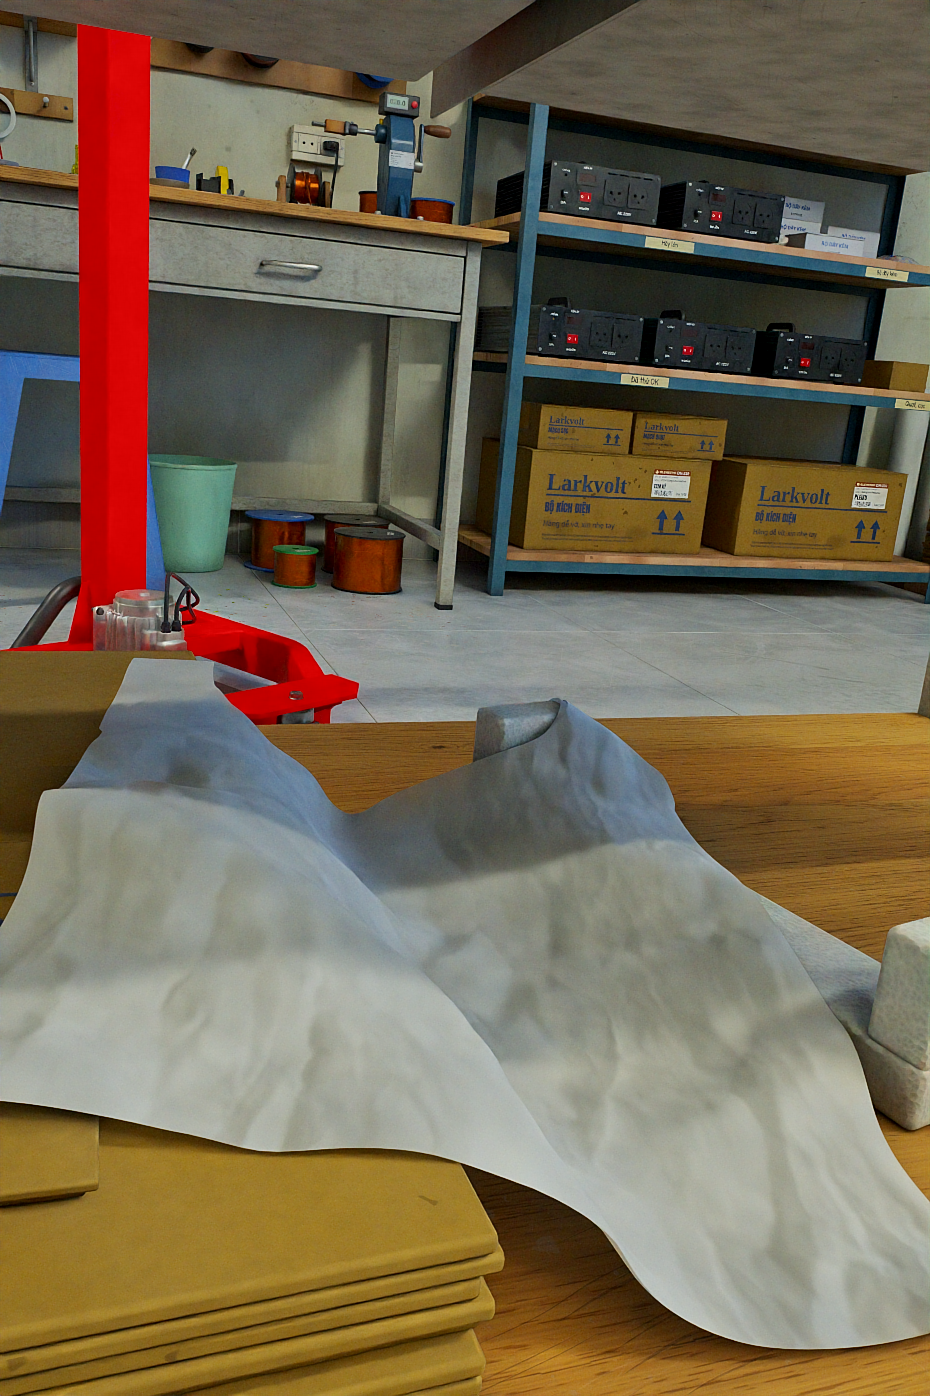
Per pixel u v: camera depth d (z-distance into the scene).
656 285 3.043
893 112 0.651
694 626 2.515
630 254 2.936
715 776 0.802
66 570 2.513
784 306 3.180
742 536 2.898
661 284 3.046
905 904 0.624
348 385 2.859
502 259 2.892
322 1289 0.263
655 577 3.104
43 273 2.030
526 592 2.731
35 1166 0.272
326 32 0.592
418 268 2.233
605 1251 0.357
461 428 2.350
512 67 0.588
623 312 3.035
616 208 2.513
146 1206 0.273
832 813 0.751
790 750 0.876
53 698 0.643
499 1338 0.321
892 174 3.147
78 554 2.704
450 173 2.792
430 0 0.525
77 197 2.009
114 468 1.529
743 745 0.878
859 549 3.014
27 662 0.708
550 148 2.852
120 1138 0.296
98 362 1.497
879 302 3.253
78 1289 0.248
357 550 2.520
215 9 0.569
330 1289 0.263
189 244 2.090
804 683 2.101
